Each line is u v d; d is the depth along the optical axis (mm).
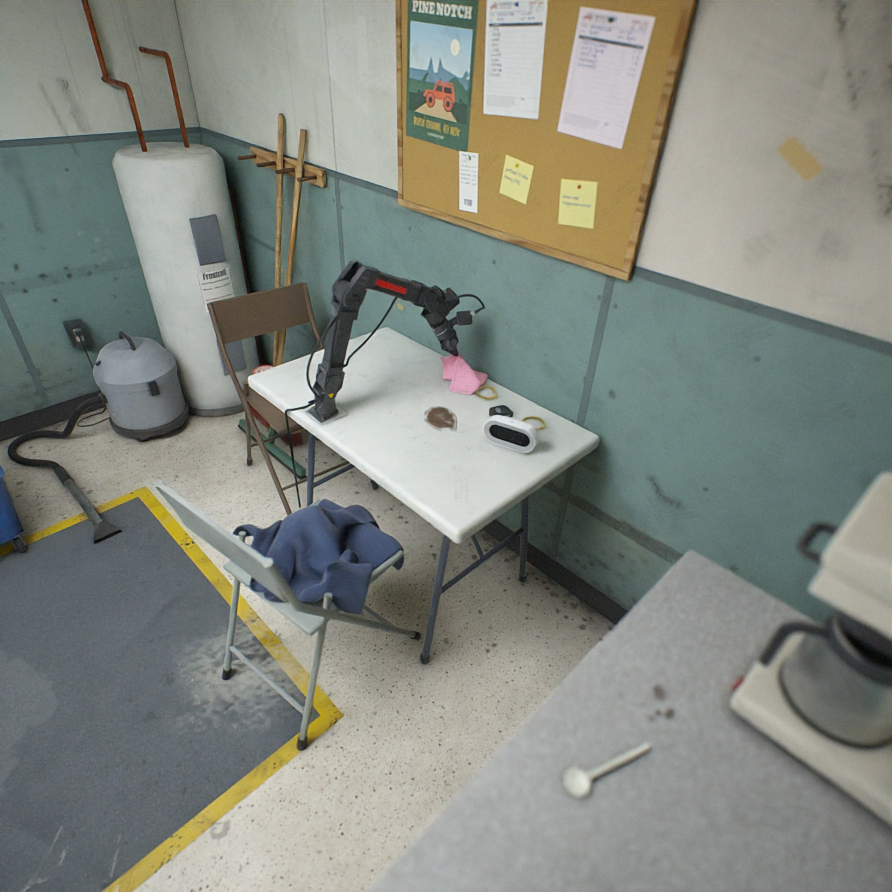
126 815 1582
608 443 1806
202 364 2918
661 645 987
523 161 1609
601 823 770
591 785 806
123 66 2532
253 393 2426
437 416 1817
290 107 2276
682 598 1068
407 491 1532
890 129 1074
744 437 1488
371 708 1832
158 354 2739
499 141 1639
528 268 1760
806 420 1366
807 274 1250
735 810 790
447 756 1725
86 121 2525
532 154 1581
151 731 1757
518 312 1856
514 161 1628
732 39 1186
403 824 1582
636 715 887
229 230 2708
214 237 2628
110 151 2627
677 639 997
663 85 1288
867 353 1230
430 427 1769
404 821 1588
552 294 1735
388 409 1840
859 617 690
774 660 916
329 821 1582
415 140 1859
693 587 1089
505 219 1728
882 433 1269
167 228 2531
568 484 2000
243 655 1820
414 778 1674
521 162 1613
